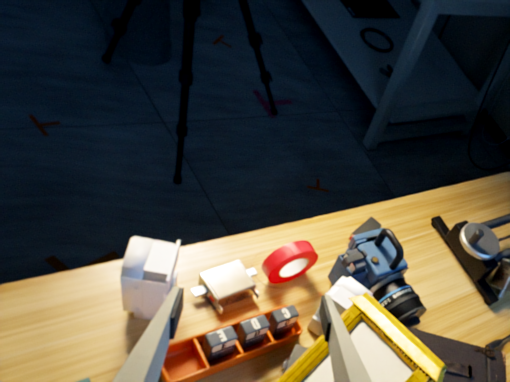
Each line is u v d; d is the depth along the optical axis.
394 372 0.508
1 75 1.683
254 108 2.082
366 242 0.670
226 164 1.868
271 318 0.594
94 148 1.678
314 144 2.122
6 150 1.557
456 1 1.773
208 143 1.884
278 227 0.721
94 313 0.560
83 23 1.935
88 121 1.723
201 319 0.603
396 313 0.648
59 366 0.521
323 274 0.711
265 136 2.025
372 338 0.538
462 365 0.566
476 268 0.796
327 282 0.706
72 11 1.943
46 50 1.804
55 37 1.849
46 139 1.627
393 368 0.511
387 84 2.002
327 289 0.700
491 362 0.588
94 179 1.620
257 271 0.669
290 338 0.614
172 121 1.868
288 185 1.941
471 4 1.828
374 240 0.677
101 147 1.690
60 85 1.753
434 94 2.318
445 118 2.645
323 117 2.236
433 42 2.555
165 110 1.881
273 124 2.080
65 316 0.547
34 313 0.538
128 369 0.184
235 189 1.824
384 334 0.527
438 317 0.759
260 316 0.578
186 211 1.693
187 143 1.844
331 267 0.723
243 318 0.625
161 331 0.211
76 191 1.575
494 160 2.635
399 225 0.828
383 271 0.654
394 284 0.664
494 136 2.733
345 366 0.213
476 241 0.759
